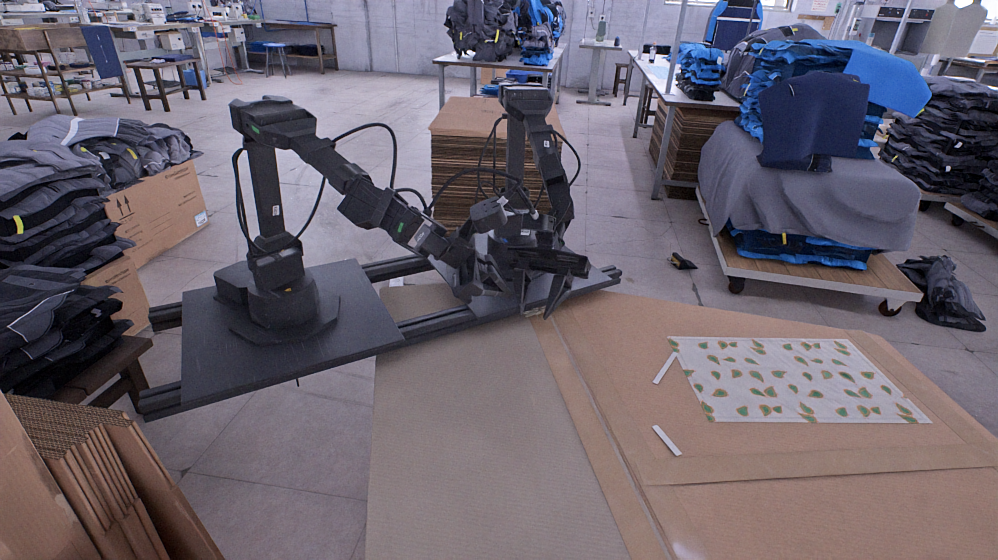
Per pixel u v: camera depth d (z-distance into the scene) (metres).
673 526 0.711
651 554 0.668
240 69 7.129
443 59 4.082
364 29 7.886
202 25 6.068
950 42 6.347
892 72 2.157
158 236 2.436
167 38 5.819
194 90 6.090
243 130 0.773
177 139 2.463
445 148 2.310
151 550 0.861
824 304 2.382
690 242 2.929
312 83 6.970
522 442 0.825
